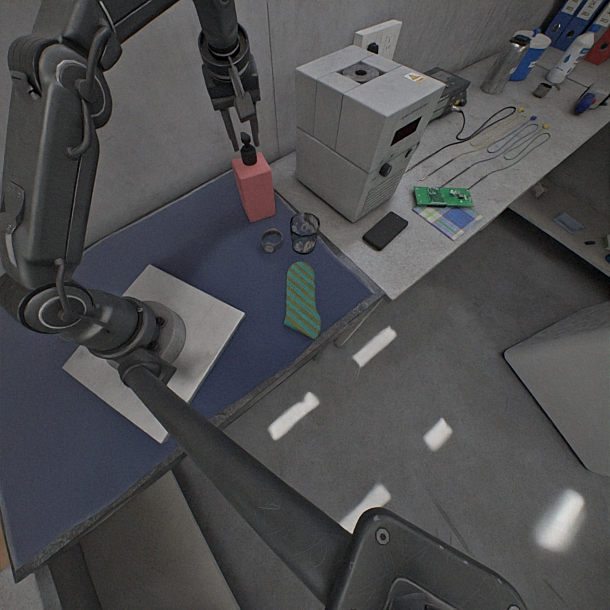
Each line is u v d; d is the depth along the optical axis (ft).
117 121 1.397
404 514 3.267
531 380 3.657
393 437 3.658
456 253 4.964
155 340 1.265
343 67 1.431
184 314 1.493
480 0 2.352
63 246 0.694
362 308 1.544
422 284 4.697
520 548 3.048
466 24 2.517
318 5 1.560
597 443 3.040
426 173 2.263
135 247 1.815
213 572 2.675
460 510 3.254
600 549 2.983
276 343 1.460
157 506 2.951
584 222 4.520
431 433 3.658
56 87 0.517
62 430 1.308
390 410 3.813
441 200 2.048
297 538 0.287
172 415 0.549
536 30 2.579
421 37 2.303
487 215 2.030
